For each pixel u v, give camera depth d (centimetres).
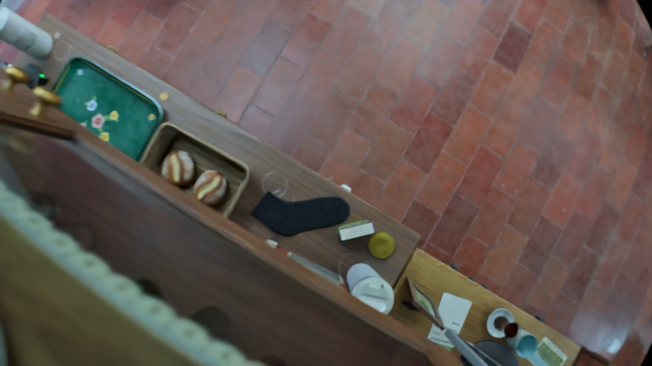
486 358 88.4
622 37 175.1
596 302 169.0
